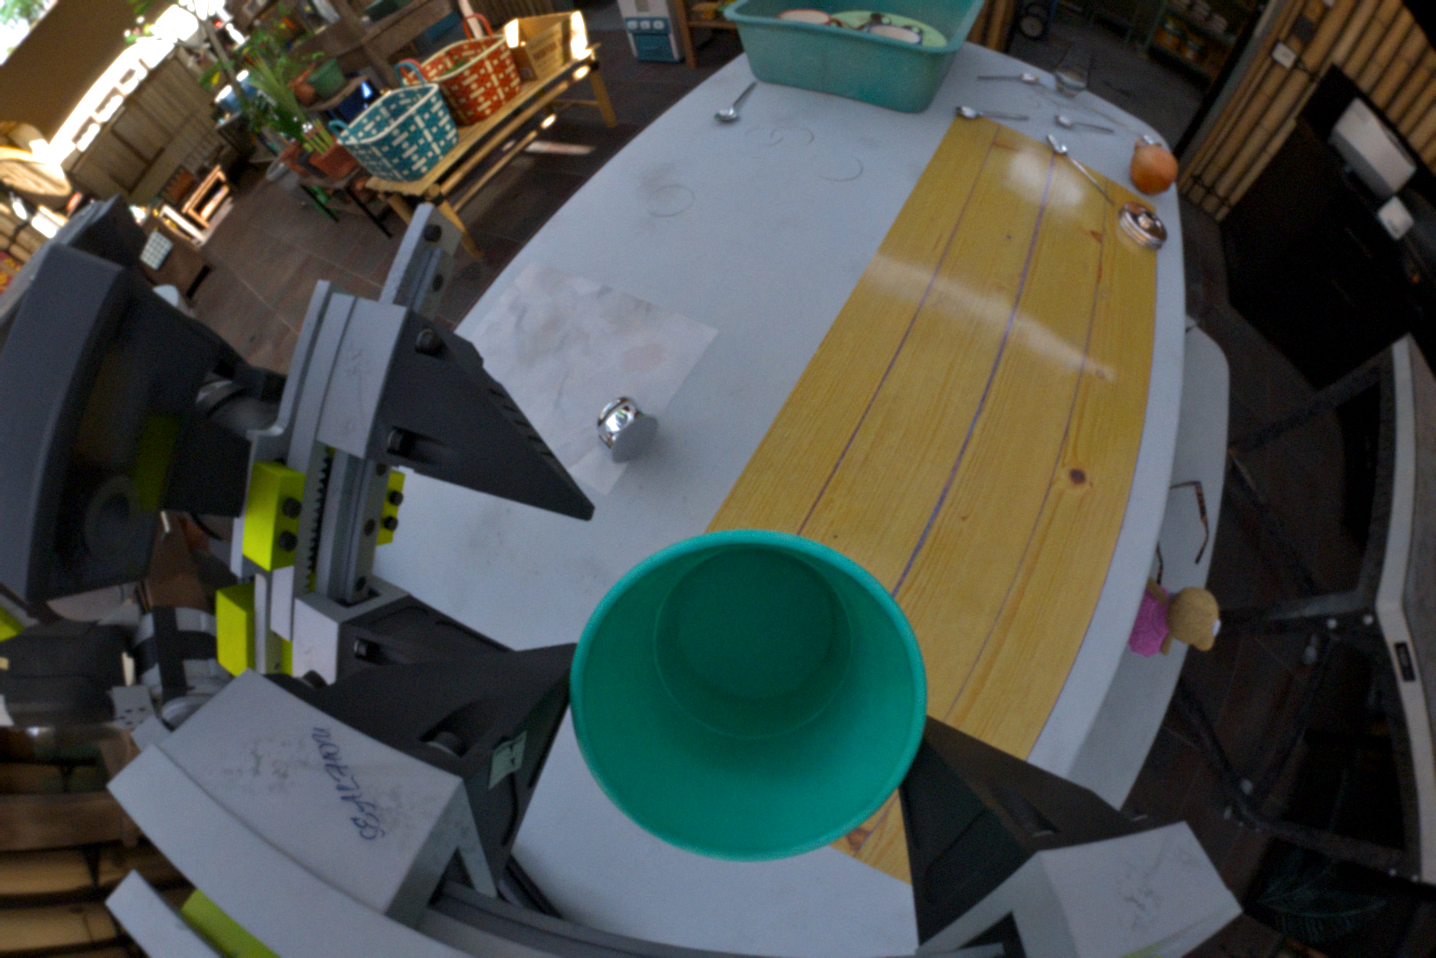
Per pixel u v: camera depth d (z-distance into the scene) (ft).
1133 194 1.241
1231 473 2.880
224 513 0.291
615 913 0.936
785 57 1.485
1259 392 2.956
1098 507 1.004
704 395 1.273
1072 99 1.455
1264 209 2.354
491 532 1.272
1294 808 1.555
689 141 1.611
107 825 0.772
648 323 1.369
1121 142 1.336
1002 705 0.933
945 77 1.575
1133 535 0.966
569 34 3.863
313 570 0.388
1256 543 2.642
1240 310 3.219
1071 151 1.348
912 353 1.205
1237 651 2.461
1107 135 1.357
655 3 4.702
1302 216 1.681
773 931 0.868
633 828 1.000
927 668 0.994
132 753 0.966
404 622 0.418
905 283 1.269
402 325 0.339
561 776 1.062
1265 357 3.012
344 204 5.609
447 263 0.399
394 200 4.522
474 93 3.572
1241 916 1.469
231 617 0.344
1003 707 0.931
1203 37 3.217
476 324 1.502
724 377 1.279
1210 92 2.296
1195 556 1.678
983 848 0.186
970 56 1.627
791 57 1.473
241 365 0.378
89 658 0.414
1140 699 1.578
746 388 1.259
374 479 0.402
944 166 1.387
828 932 0.845
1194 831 2.096
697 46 5.772
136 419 0.171
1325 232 1.459
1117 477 1.010
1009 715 0.922
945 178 1.369
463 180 5.702
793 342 1.275
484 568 1.247
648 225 1.493
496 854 0.198
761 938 0.866
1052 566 0.994
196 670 0.642
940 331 1.210
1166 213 1.197
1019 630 0.972
